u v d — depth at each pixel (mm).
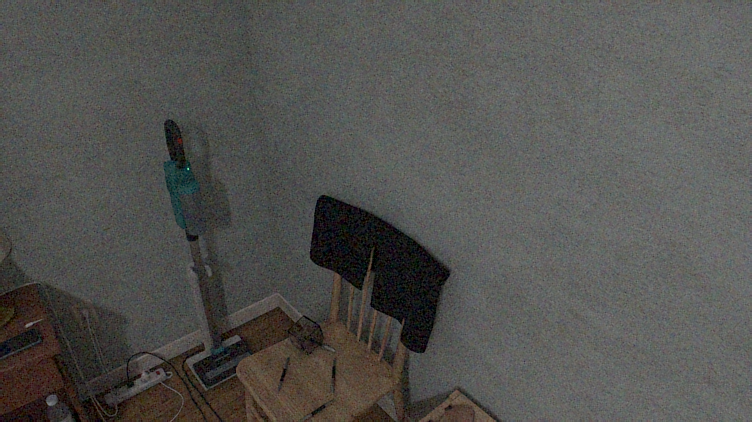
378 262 1495
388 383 1549
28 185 1578
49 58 1478
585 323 1104
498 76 1067
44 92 1505
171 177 1709
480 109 1134
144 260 1950
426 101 1258
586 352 1128
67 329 1855
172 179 1713
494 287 1290
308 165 1829
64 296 1798
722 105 763
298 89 1709
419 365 1696
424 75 1234
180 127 1831
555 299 1148
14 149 1513
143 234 1904
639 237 941
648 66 828
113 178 1746
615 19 844
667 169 860
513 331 1289
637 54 835
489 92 1099
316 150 1750
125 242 1870
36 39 1438
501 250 1229
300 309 2338
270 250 2350
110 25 1549
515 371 1333
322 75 1572
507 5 994
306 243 2056
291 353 1651
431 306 1337
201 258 1936
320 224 1663
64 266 1756
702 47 758
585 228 1025
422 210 1412
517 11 981
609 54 871
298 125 1790
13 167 1530
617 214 960
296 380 1555
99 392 2042
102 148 1682
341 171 1671
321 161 1749
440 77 1195
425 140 1308
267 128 1986
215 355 2166
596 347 1102
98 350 1889
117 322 1980
